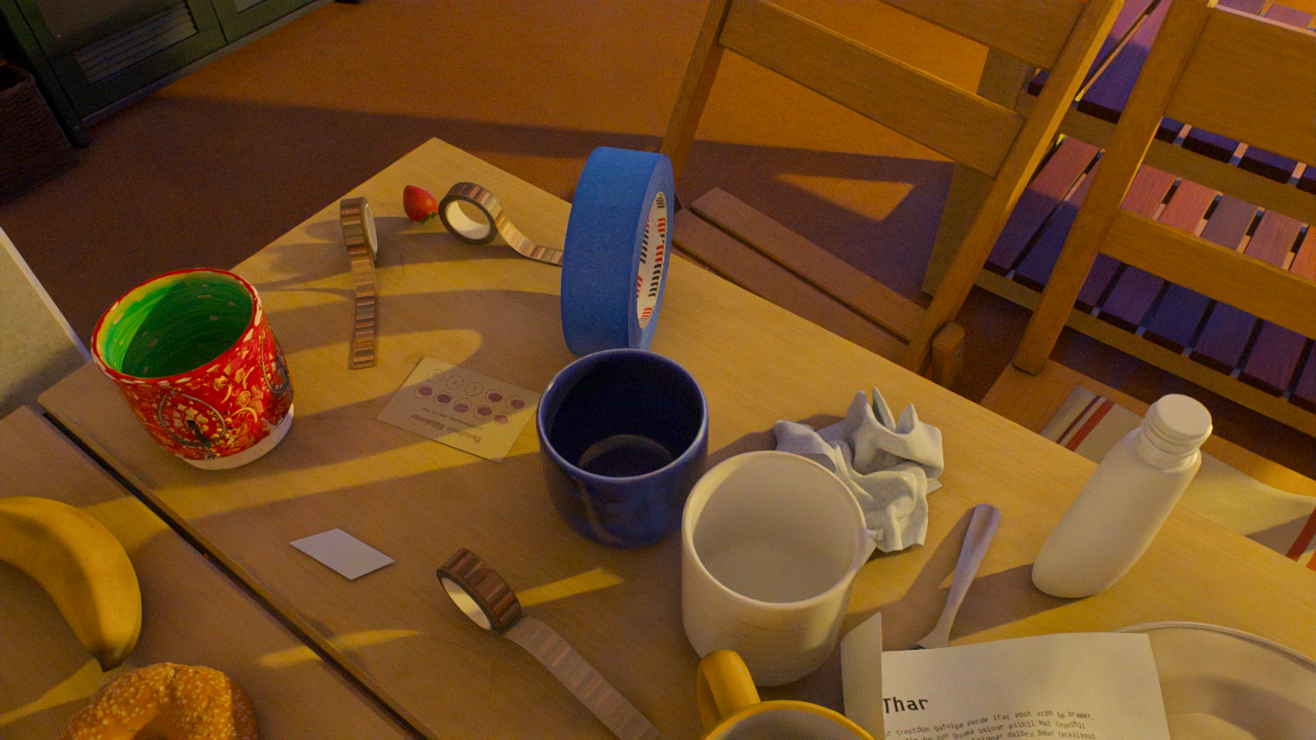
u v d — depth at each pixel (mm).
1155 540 499
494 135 2003
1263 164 1189
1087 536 431
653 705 441
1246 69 706
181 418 483
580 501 454
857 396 540
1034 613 471
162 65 2035
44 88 1864
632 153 527
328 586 483
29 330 988
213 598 479
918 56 2204
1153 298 1491
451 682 449
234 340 550
